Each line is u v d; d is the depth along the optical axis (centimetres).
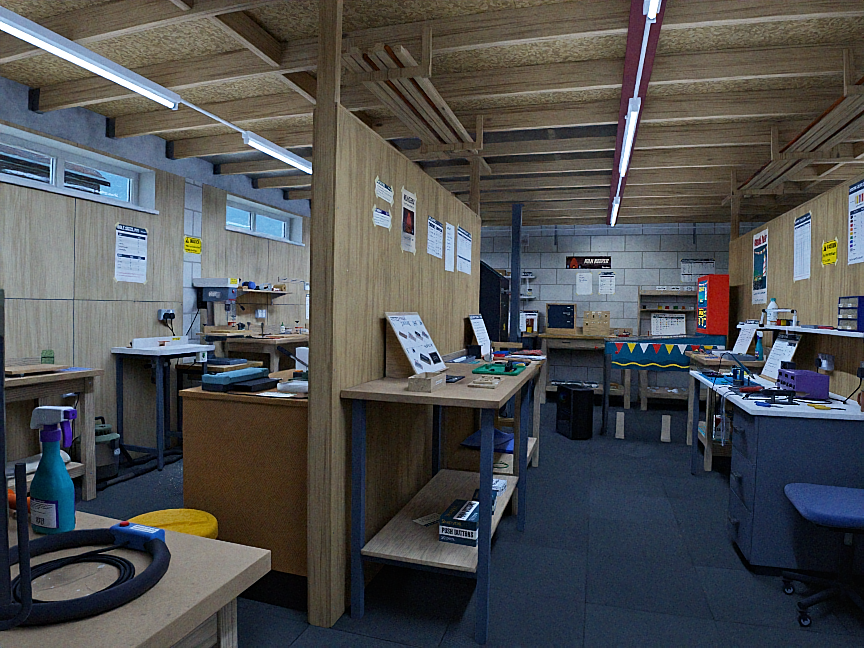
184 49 275.4
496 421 439.2
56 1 225.9
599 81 280.2
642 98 292.8
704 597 222.9
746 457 251.8
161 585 76.0
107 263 382.3
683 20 214.1
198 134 418.3
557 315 727.5
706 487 369.2
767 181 433.3
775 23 234.7
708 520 309.1
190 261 464.9
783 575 223.5
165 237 435.7
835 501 203.5
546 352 703.4
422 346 257.0
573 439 509.1
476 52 277.4
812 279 326.5
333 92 194.1
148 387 422.5
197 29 254.7
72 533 86.3
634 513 321.0
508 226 770.7
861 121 287.9
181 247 453.6
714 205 581.8
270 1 205.9
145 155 411.9
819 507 197.3
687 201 589.7
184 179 453.9
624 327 727.2
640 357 517.9
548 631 199.4
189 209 461.5
